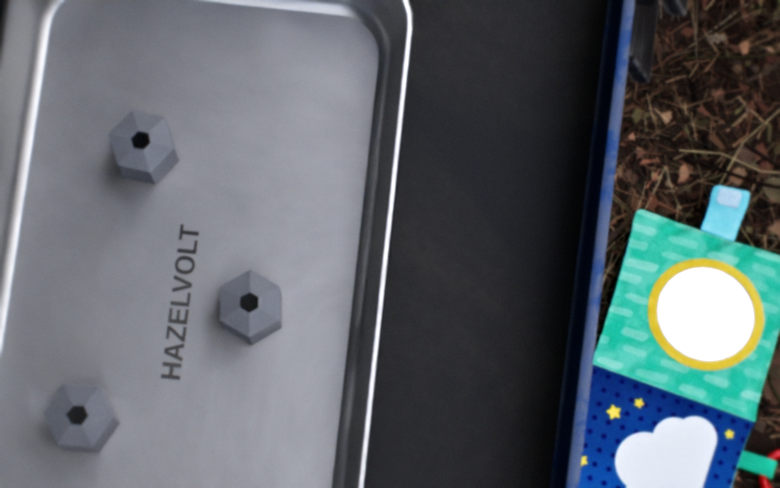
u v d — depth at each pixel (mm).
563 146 643
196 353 614
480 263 634
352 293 619
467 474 618
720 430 1478
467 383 625
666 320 1499
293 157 629
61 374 611
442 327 629
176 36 637
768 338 1500
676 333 1496
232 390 612
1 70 608
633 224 1523
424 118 644
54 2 638
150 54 635
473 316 630
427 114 644
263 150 629
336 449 608
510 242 636
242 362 614
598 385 1483
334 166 628
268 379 613
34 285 617
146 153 609
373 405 587
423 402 623
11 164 621
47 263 619
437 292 631
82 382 611
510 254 635
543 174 641
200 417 609
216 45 637
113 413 601
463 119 644
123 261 620
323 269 621
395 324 629
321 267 621
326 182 627
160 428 608
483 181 640
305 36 638
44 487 604
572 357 619
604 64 648
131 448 607
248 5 640
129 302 617
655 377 1486
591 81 648
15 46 618
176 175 627
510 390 625
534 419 623
